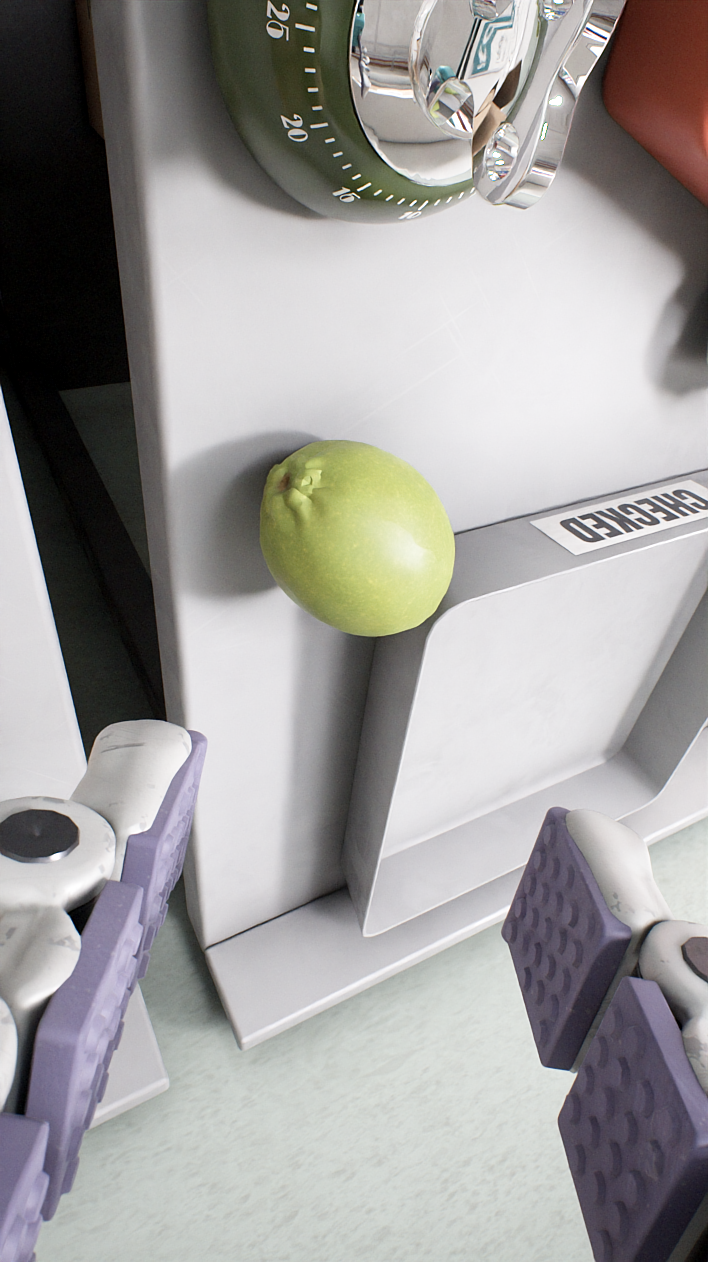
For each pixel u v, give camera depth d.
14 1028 0.059
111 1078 0.424
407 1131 0.448
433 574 0.246
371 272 0.236
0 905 0.071
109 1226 0.404
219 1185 0.421
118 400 0.972
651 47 0.213
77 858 0.076
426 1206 0.424
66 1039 0.061
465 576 0.305
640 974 0.087
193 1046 0.467
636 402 0.335
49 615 0.264
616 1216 0.073
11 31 0.675
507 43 0.153
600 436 0.339
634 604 0.447
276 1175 0.427
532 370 0.294
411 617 0.253
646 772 0.565
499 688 0.436
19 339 0.841
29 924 0.070
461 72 0.164
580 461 0.343
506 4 0.159
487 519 0.339
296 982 0.470
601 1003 0.092
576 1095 0.086
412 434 0.287
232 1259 0.400
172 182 0.195
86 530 0.683
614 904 0.092
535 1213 0.427
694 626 0.487
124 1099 0.418
